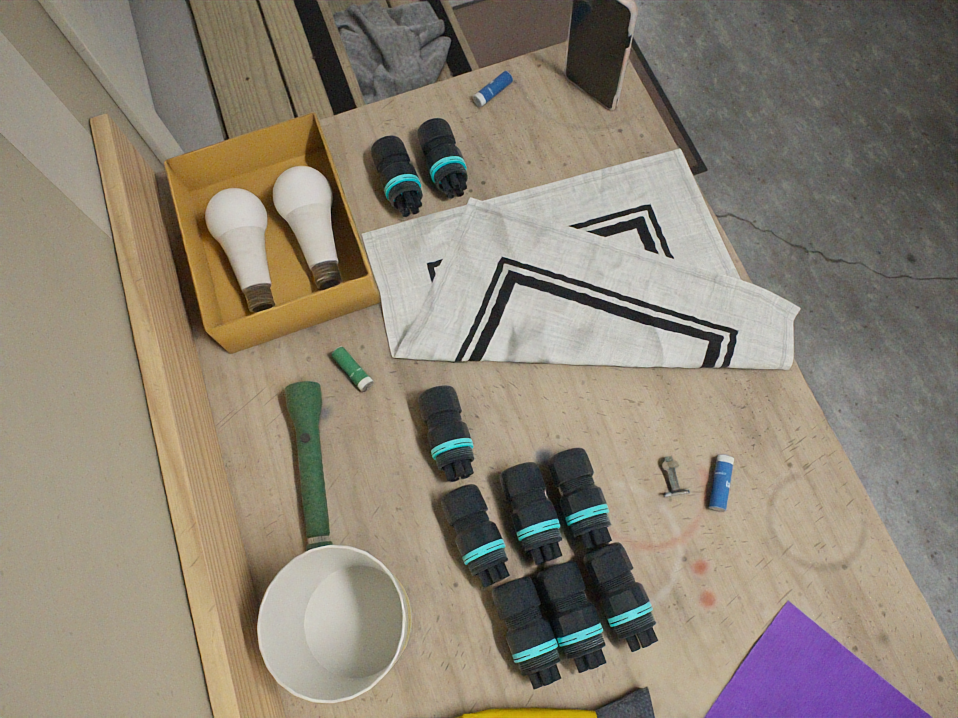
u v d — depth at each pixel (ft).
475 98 2.554
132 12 5.170
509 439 2.173
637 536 2.062
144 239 2.173
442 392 2.106
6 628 1.085
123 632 1.412
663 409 2.184
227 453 2.197
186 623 1.703
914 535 4.874
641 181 2.449
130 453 1.726
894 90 6.090
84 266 1.840
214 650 1.698
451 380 2.244
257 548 2.097
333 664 1.973
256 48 5.047
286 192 2.273
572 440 2.164
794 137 5.975
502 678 1.952
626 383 2.216
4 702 1.027
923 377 5.240
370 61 5.527
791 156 5.915
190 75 4.952
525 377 2.237
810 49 6.271
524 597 1.907
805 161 5.893
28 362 1.413
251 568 2.079
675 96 6.164
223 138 4.788
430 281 2.356
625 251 2.358
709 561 2.030
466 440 2.070
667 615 1.987
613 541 2.060
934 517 4.907
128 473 1.678
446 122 2.452
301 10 5.142
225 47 5.063
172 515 1.810
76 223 1.884
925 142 5.906
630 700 1.855
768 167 5.889
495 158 2.511
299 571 1.841
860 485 2.082
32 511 1.255
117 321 1.929
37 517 1.264
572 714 1.857
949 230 5.628
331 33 5.063
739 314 2.265
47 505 1.307
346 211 2.449
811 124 6.011
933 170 5.814
